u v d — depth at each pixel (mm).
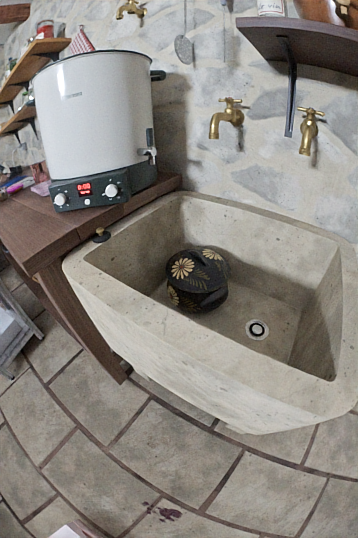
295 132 428
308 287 609
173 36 381
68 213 503
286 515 356
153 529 369
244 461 623
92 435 722
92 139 397
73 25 422
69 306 524
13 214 565
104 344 720
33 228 456
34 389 858
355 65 170
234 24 283
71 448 647
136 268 638
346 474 418
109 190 450
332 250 496
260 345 580
